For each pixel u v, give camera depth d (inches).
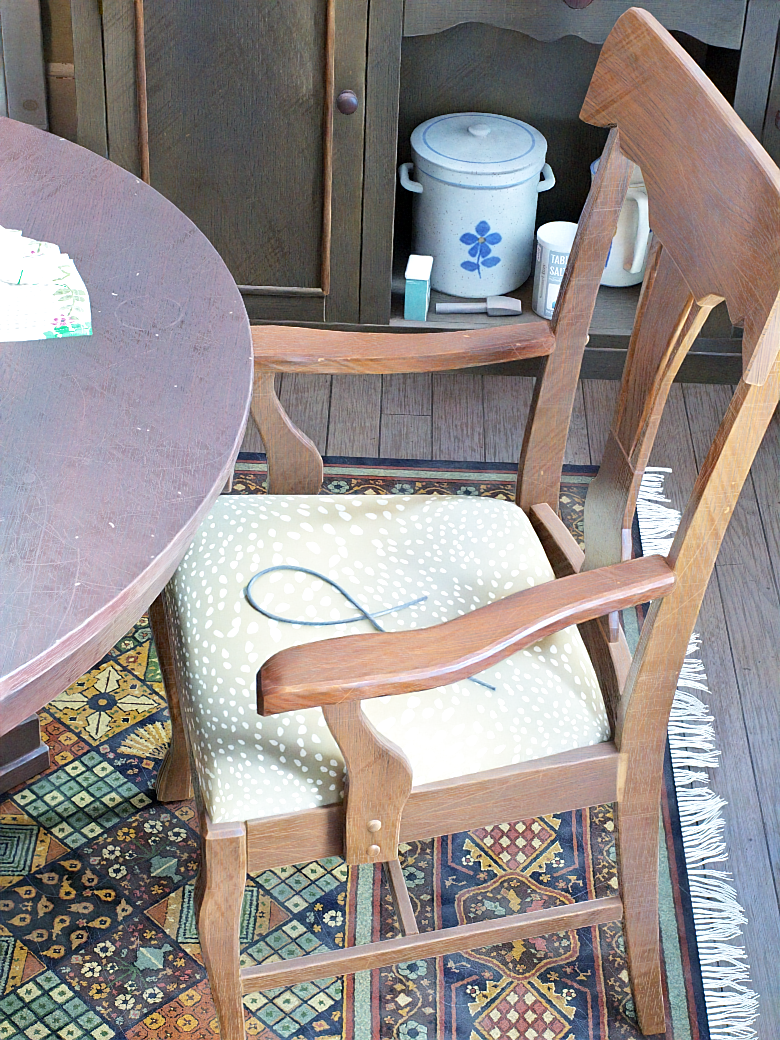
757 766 102.78
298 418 127.62
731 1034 88.64
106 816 97.83
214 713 76.58
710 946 92.77
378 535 85.53
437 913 93.42
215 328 77.69
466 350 85.27
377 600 82.03
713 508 70.84
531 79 134.95
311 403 129.10
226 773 74.35
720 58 128.03
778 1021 89.33
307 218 126.71
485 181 128.56
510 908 93.88
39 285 79.65
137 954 90.82
